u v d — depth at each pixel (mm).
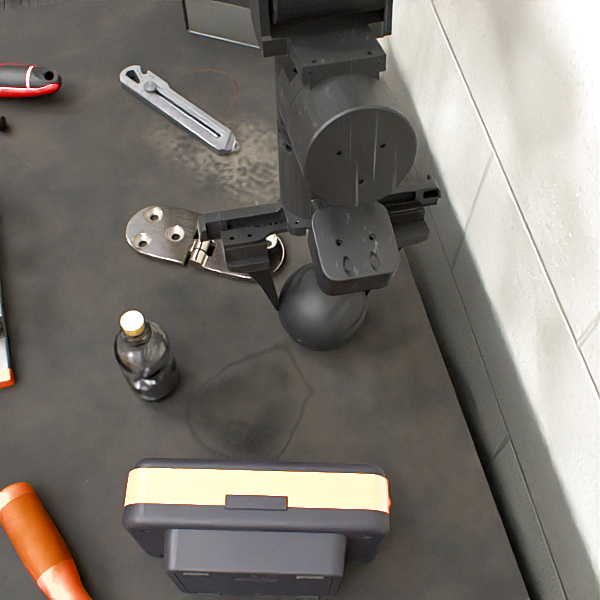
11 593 497
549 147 561
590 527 598
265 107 721
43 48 757
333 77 379
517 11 577
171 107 708
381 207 431
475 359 810
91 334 595
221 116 714
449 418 565
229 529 425
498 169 664
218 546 423
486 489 538
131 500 431
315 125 365
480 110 683
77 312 605
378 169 386
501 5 603
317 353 590
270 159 689
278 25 404
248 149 694
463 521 526
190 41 766
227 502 427
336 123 360
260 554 422
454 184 785
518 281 660
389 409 567
